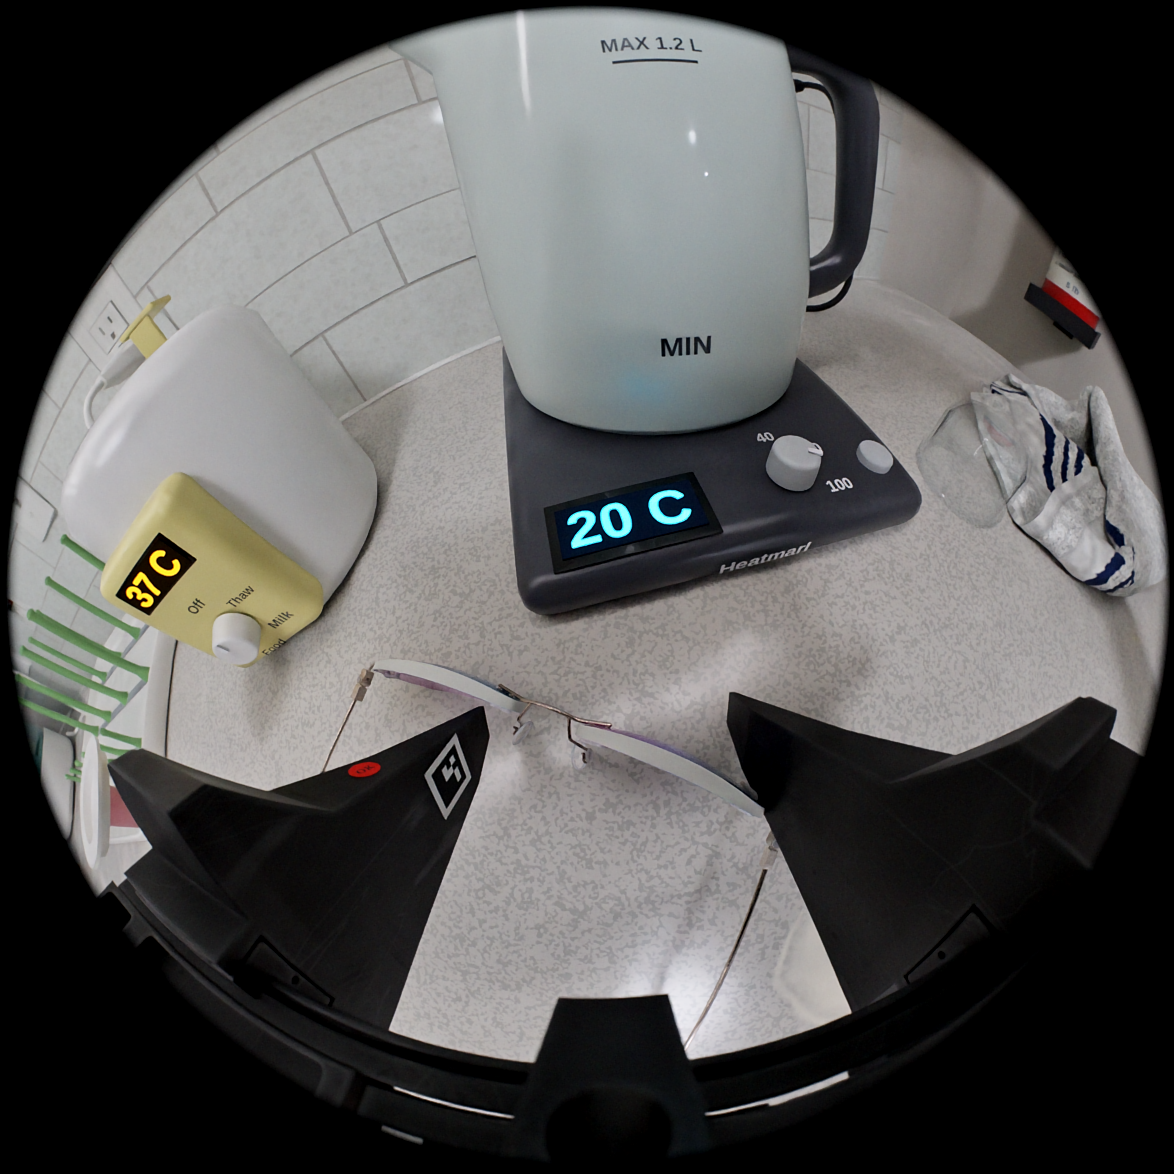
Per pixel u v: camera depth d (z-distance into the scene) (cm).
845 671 9.9
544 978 6.9
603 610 12.5
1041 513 8.6
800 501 10.8
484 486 16.5
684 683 10.9
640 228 6.5
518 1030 5.8
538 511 12.3
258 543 9.9
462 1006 6.4
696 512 11.1
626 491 12.0
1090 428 7.7
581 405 12.6
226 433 7.7
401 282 18.1
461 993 6.7
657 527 11.1
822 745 5.1
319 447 12.2
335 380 21.7
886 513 10.5
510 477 13.8
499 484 16.4
